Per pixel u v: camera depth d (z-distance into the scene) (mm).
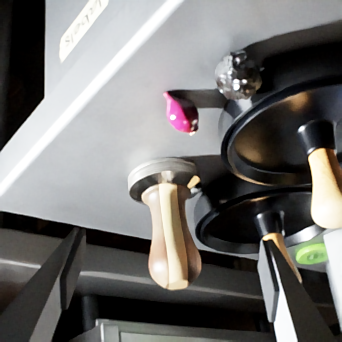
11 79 1277
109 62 327
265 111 328
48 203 458
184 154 416
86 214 483
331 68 314
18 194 439
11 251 563
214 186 451
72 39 411
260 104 330
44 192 441
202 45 316
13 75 1196
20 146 413
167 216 409
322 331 137
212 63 330
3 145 672
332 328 2394
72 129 372
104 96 346
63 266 163
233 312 814
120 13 330
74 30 412
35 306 141
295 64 322
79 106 353
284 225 502
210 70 336
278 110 345
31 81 1293
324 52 322
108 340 587
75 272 172
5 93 711
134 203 475
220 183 447
